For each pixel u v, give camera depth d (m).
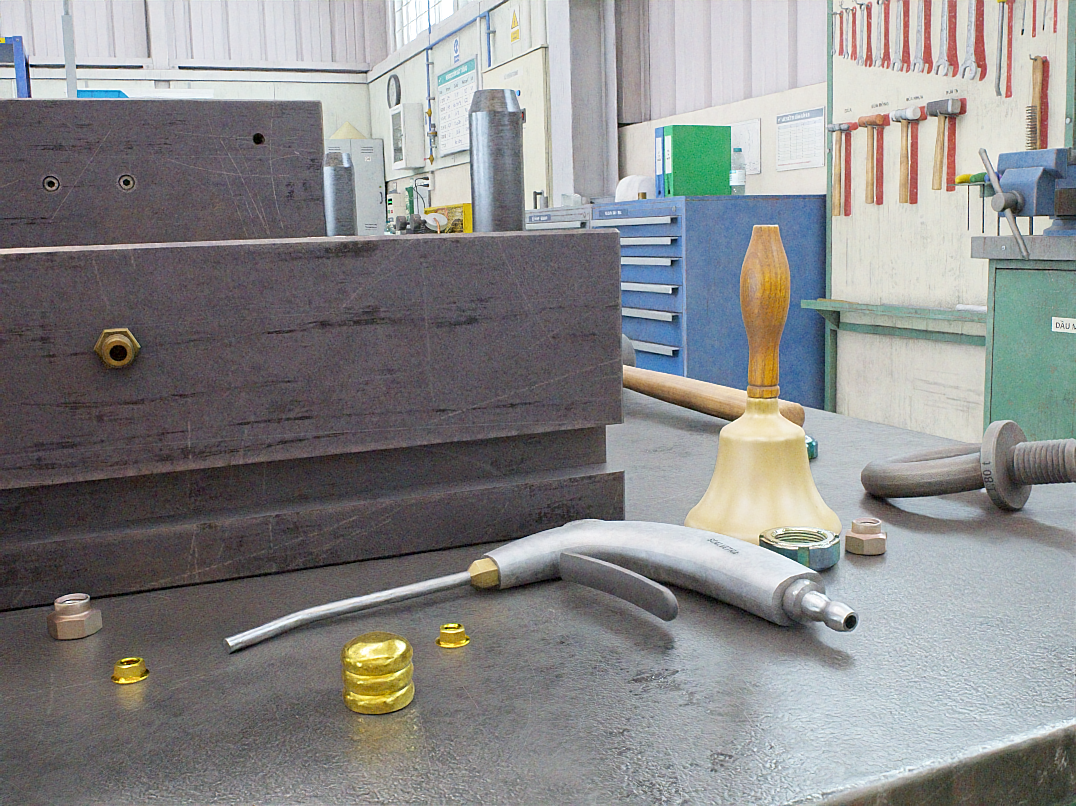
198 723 0.351
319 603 0.466
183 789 0.307
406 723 0.347
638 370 0.963
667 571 0.466
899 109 3.469
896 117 3.465
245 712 0.358
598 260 0.551
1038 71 2.951
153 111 1.136
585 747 0.327
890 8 3.519
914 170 3.492
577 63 5.347
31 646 0.422
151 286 0.468
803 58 4.284
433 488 0.547
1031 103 2.983
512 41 6.592
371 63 9.942
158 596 0.481
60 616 0.429
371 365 0.512
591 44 5.362
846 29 3.683
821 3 4.146
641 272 4.066
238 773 0.316
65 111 1.102
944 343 3.486
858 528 0.512
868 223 3.728
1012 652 0.387
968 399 3.409
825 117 3.941
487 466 0.569
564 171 5.374
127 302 0.465
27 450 0.457
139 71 9.129
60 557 0.469
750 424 0.546
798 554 0.486
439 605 0.459
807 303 3.869
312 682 0.382
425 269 0.516
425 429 0.527
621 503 0.576
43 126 1.096
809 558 0.483
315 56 9.897
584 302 0.551
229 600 0.473
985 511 0.580
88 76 8.976
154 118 1.137
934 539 0.532
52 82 8.891
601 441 0.593
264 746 0.333
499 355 0.537
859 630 0.415
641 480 0.681
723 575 0.440
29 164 1.096
